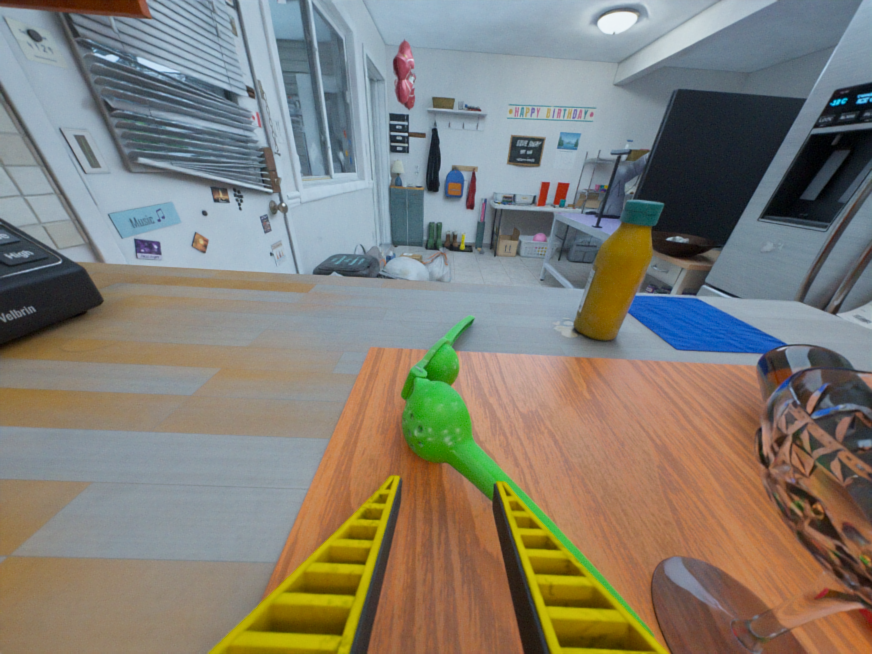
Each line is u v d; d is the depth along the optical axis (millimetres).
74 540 163
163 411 247
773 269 1084
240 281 510
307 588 70
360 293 495
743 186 1695
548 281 3317
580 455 231
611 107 3674
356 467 210
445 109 3514
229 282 503
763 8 1869
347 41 2297
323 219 1912
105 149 679
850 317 840
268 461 212
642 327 443
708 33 2251
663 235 1698
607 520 188
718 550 176
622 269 341
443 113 3693
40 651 127
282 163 1406
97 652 128
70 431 224
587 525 184
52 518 172
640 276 345
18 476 192
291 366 310
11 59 518
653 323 454
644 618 147
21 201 544
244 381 285
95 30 623
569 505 195
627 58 3278
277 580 152
